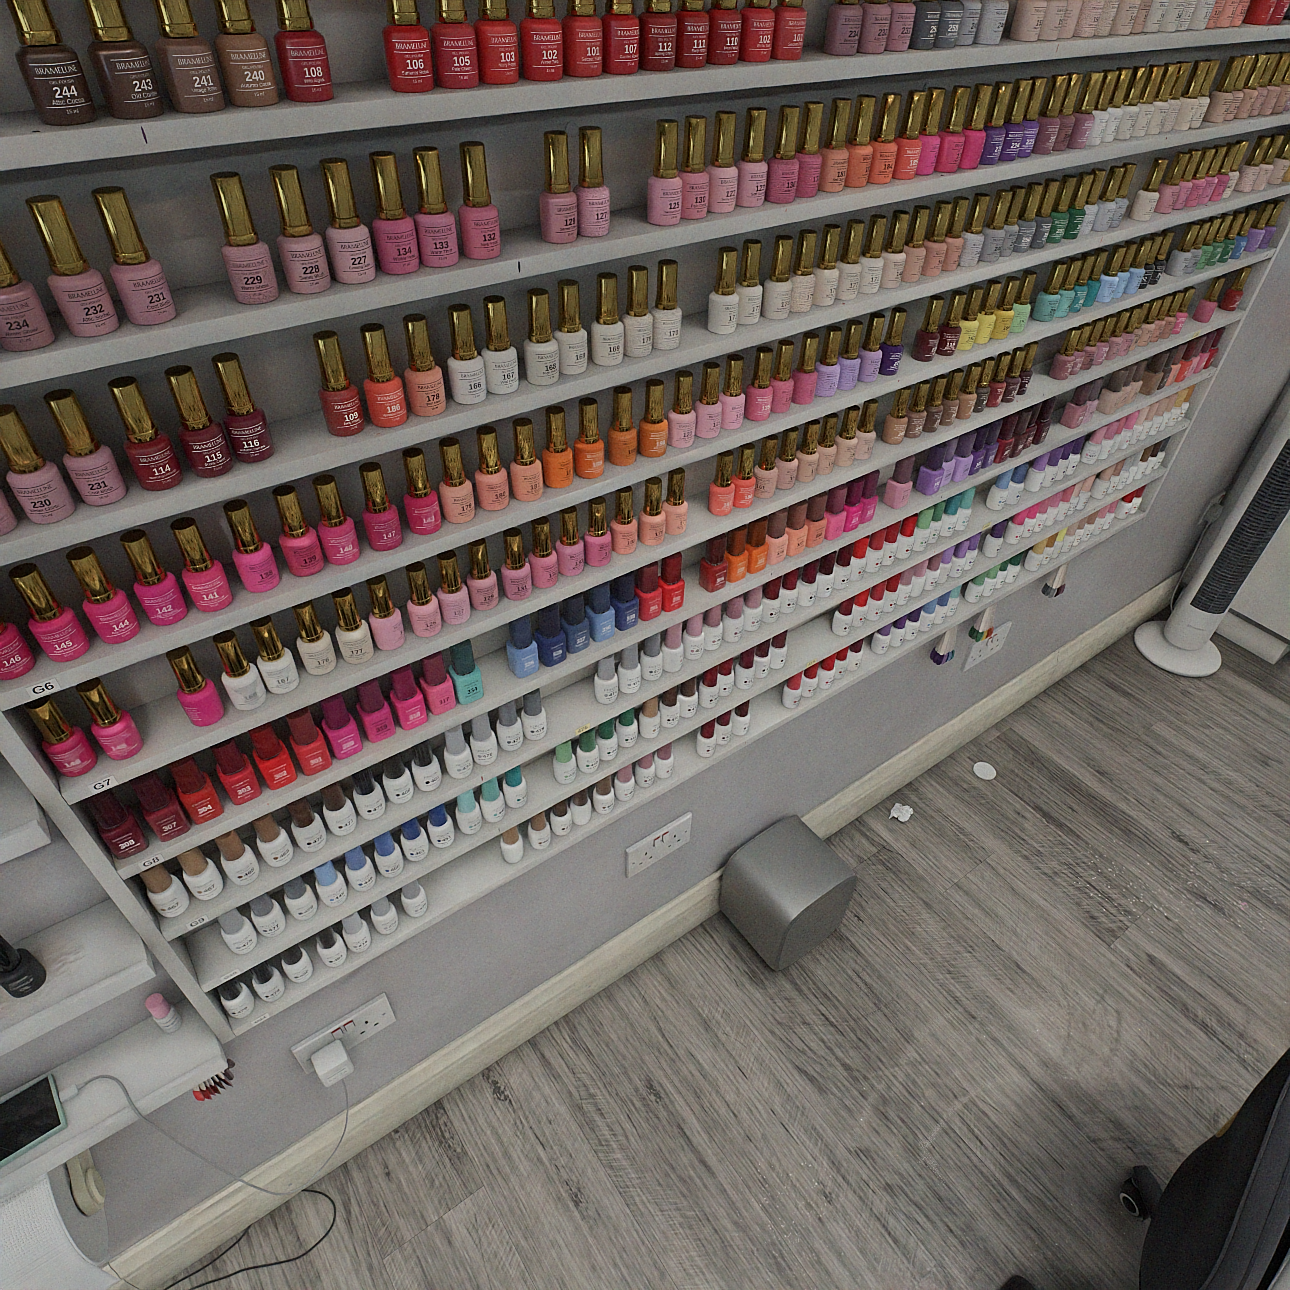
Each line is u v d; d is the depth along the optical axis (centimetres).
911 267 97.4
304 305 59.0
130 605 65.7
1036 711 238.1
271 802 83.5
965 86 87.3
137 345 54.3
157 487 61.0
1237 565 233.0
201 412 60.2
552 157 65.6
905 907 191.0
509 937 142.9
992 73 95.4
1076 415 144.9
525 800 111.7
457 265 65.0
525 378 76.7
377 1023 131.8
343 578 73.8
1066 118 99.0
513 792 109.4
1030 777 220.2
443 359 75.3
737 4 72.7
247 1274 137.1
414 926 111.2
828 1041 168.3
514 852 116.9
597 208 69.5
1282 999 177.2
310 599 73.0
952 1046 168.2
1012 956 182.9
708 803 159.2
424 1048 147.3
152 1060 97.6
